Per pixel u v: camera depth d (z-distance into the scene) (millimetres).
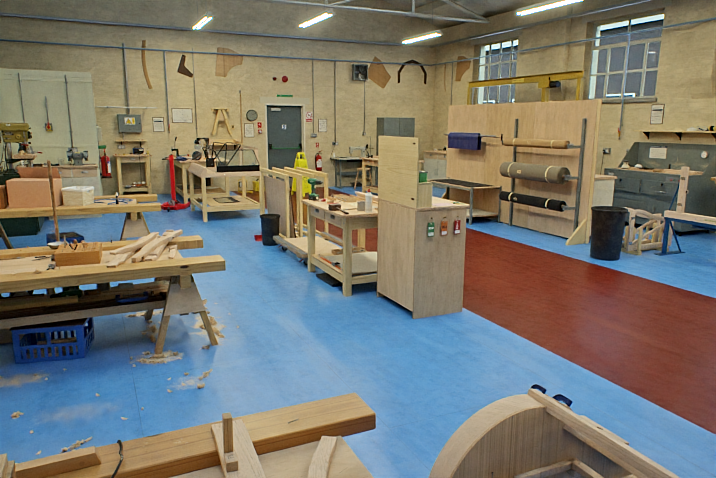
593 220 7066
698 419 3292
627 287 5892
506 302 5367
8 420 3231
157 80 12596
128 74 12338
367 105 14786
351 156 14855
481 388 3633
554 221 8484
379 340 4412
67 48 11790
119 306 4121
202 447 1776
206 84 13037
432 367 3935
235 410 3338
